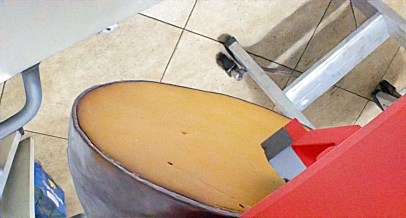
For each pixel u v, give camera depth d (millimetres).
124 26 1128
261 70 1122
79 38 248
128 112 157
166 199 106
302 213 69
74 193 1368
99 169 118
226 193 116
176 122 162
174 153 133
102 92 171
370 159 68
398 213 54
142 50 1185
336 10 1345
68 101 1186
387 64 1568
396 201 56
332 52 1062
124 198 112
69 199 1374
